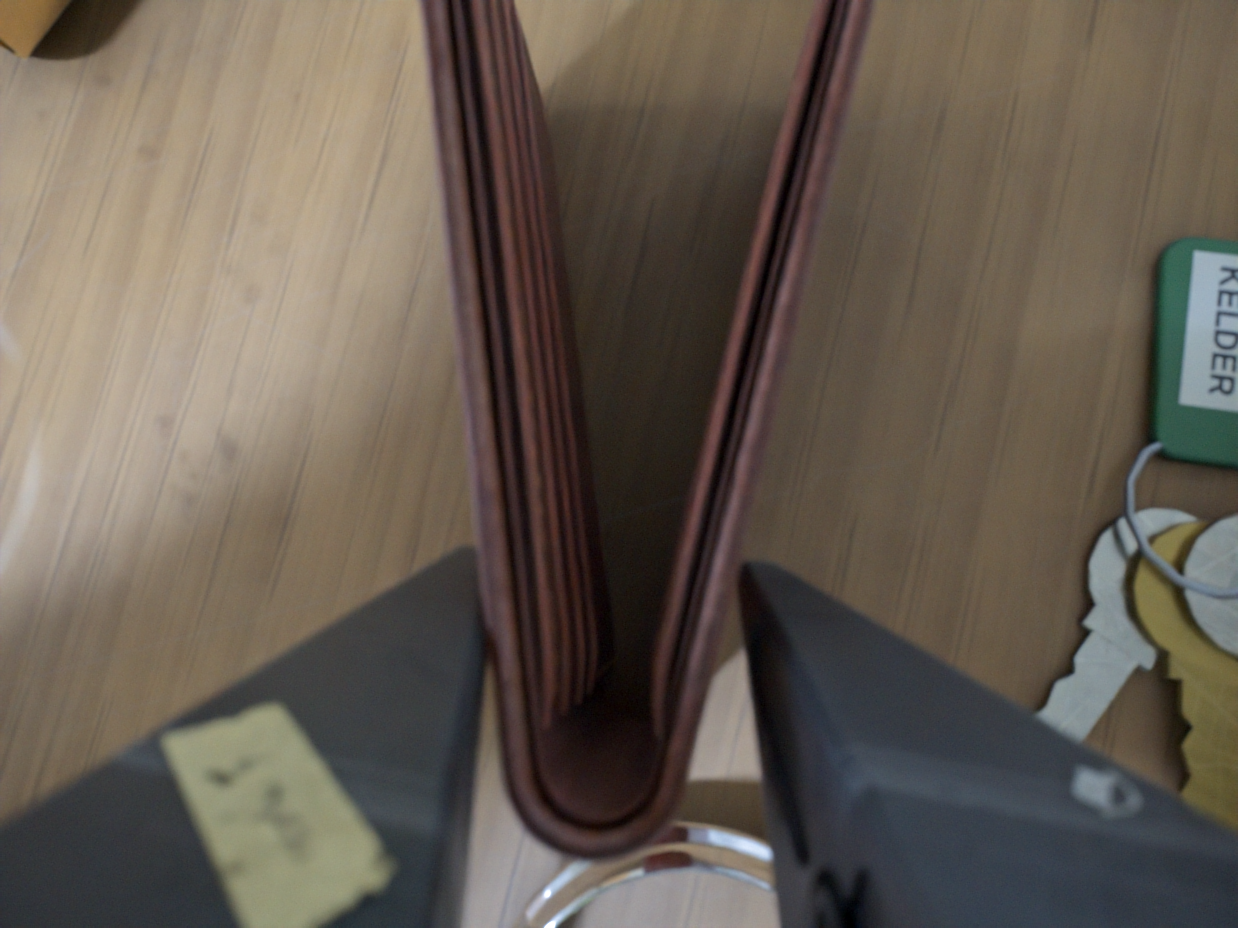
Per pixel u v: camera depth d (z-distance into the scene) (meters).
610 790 0.095
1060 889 0.054
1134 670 0.150
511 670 0.082
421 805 0.057
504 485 0.092
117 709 0.164
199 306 0.173
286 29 0.180
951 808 0.061
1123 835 0.060
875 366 0.161
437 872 0.052
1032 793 0.063
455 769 0.062
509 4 0.127
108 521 0.169
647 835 0.078
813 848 0.073
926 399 0.159
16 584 0.169
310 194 0.175
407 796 0.058
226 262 0.174
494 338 0.090
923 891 0.053
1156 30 0.165
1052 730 0.072
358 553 0.164
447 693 0.070
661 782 0.081
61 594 0.168
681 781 0.079
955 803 0.061
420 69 0.176
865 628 0.087
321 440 0.168
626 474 0.162
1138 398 0.156
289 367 0.170
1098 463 0.155
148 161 0.179
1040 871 0.055
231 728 0.063
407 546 0.164
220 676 0.163
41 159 0.181
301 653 0.075
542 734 0.087
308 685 0.070
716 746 0.154
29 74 0.183
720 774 0.154
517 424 0.096
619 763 0.110
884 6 0.170
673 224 0.168
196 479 0.169
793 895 0.075
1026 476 0.156
